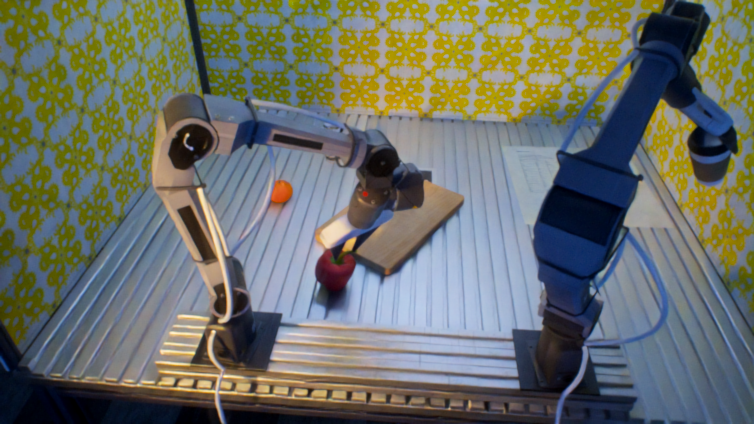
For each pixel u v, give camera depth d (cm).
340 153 78.0
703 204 124.6
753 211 106.0
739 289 109.0
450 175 145.6
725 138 76.8
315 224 127.6
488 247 124.1
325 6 153.5
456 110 169.8
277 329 96.2
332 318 104.5
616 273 116.2
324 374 89.5
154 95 139.4
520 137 163.3
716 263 117.9
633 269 117.3
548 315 84.1
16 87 91.1
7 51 88.6
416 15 153.2
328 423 186.9
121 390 94.3
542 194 139.2
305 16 155.6
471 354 93.4
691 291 112.2
